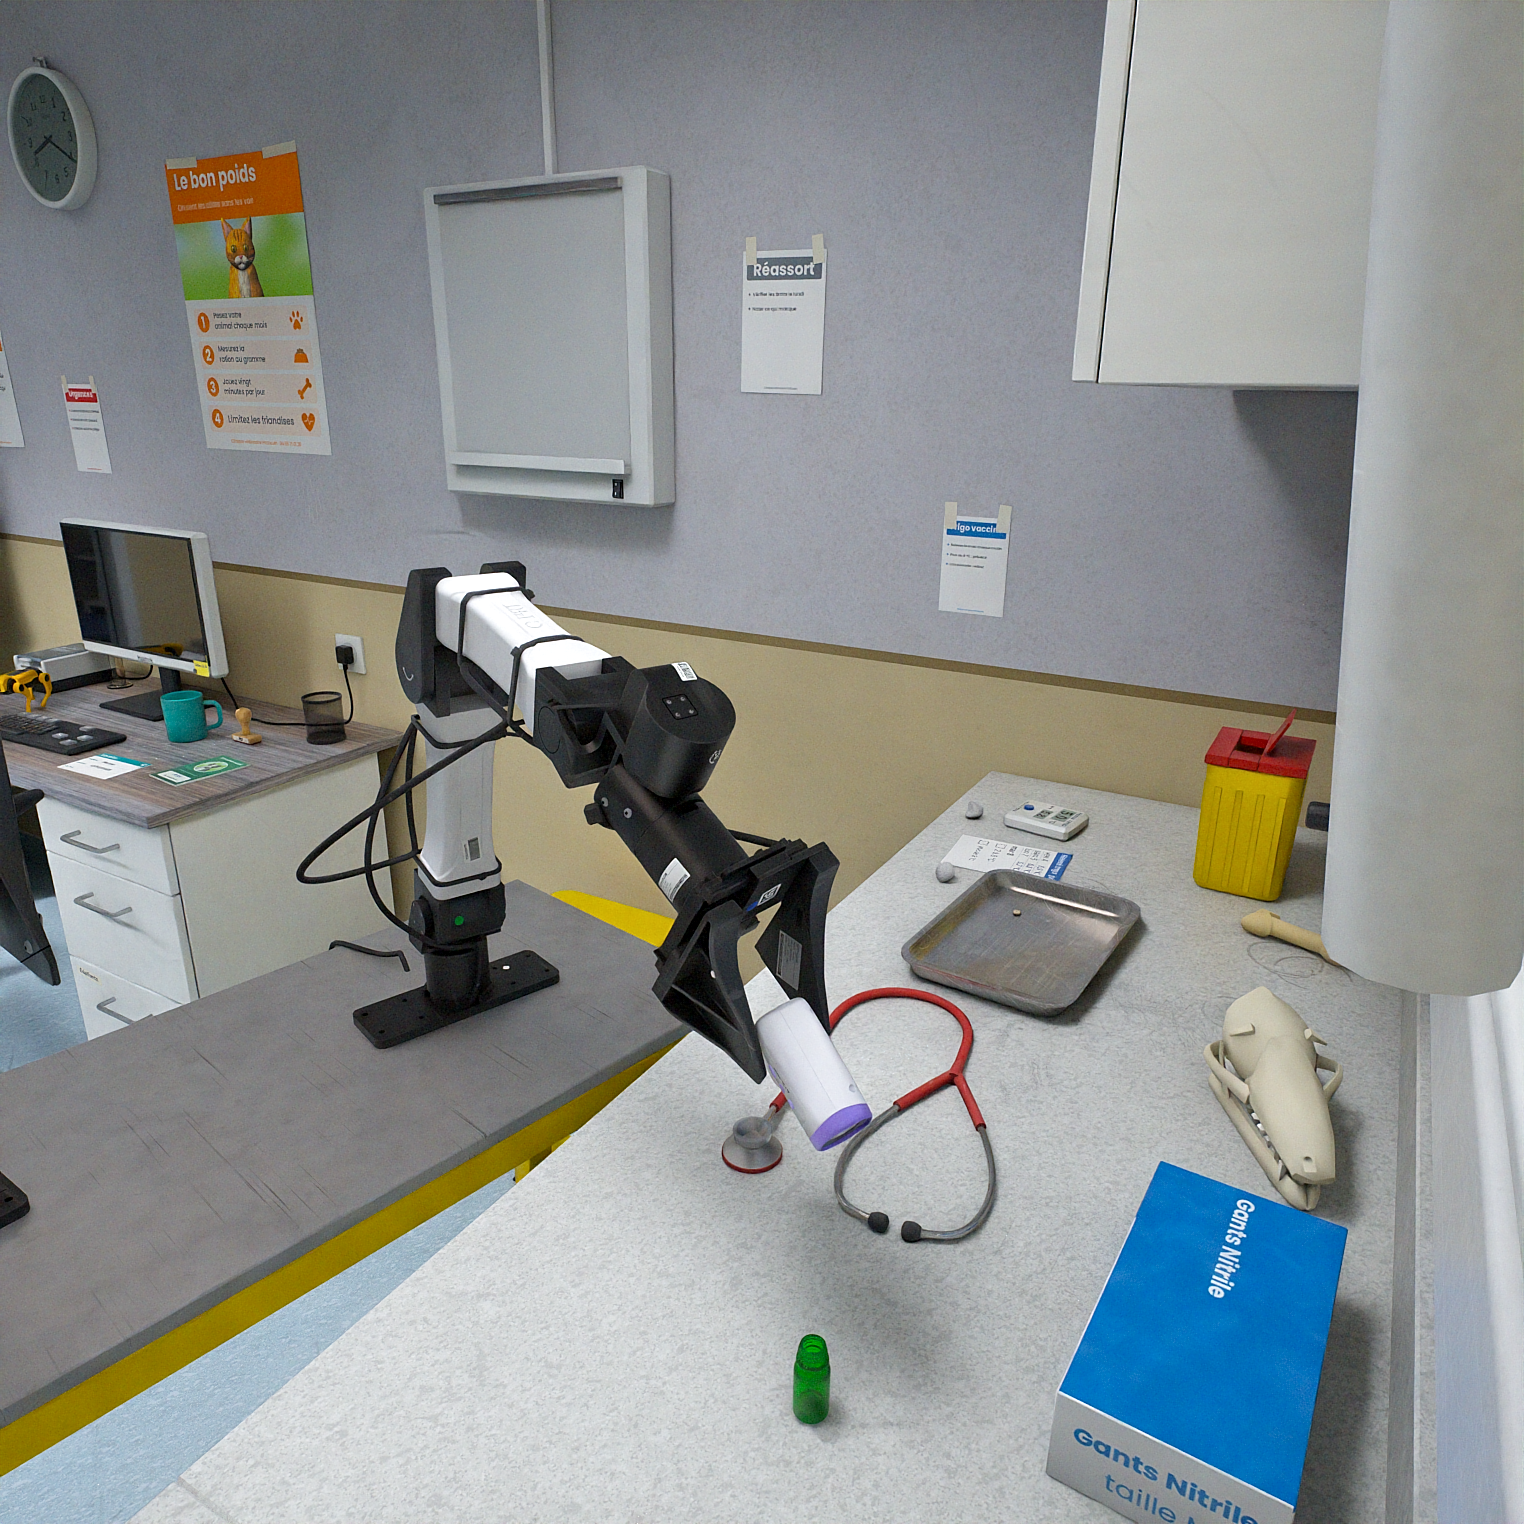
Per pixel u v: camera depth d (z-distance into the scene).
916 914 1.257
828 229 1.637
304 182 2.132
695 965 0.657
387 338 2.137
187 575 2.364
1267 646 1.492
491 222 1.844
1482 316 0.078
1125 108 0.739
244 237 2.253
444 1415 0.640
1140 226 0.748
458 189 1.862
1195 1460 0.551
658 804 0.677
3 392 2.848
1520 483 0.080
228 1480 0.601
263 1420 0.636
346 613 2.422
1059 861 1.400
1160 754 1.606
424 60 1.914
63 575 2.953
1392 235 0.082
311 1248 0.810
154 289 2.441
